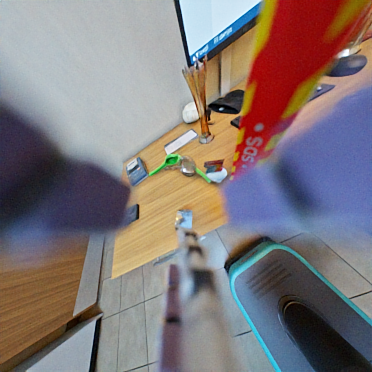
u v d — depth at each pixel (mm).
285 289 426
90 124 436
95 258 1141
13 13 227
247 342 525
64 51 286
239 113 410
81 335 727
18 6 224
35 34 254
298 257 454
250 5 278
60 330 848
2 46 249
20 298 671
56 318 738
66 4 241
